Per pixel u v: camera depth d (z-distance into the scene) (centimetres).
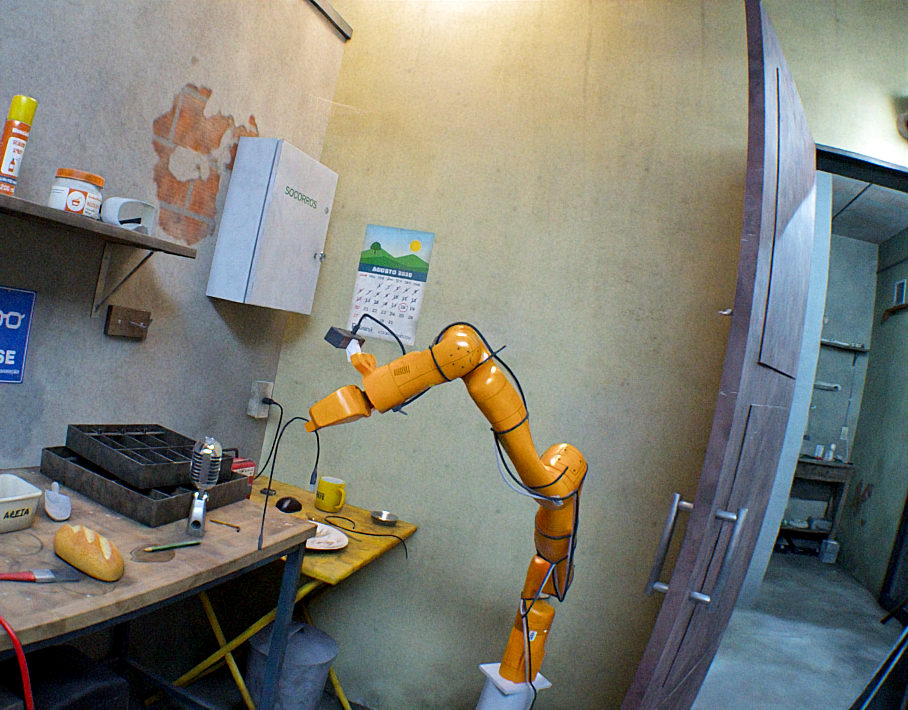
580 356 184.6
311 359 219.2
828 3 159.1
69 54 123.1
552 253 191.7
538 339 190.2
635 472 173.5
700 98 177.6
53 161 125.5
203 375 186.0
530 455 108.9
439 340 111.5
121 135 142.2
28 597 74.3
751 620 291.4
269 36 187.3
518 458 110.4
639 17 187.8
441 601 190.7
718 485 95.6
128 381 157.4
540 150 196.8
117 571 88.8
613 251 184.3
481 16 210.0
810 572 378.7
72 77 125.4
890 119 148.2
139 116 146.3
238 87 178.7
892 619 274.4
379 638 196.7
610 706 162.9
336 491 191.8
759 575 313.4
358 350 115.8
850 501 422.8
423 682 188.5
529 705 133.1
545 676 173.5
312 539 163.1
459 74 210.7
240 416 207.1
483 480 191.2
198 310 179.6
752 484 121.2
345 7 232.1
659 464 171.0
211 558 108.6
